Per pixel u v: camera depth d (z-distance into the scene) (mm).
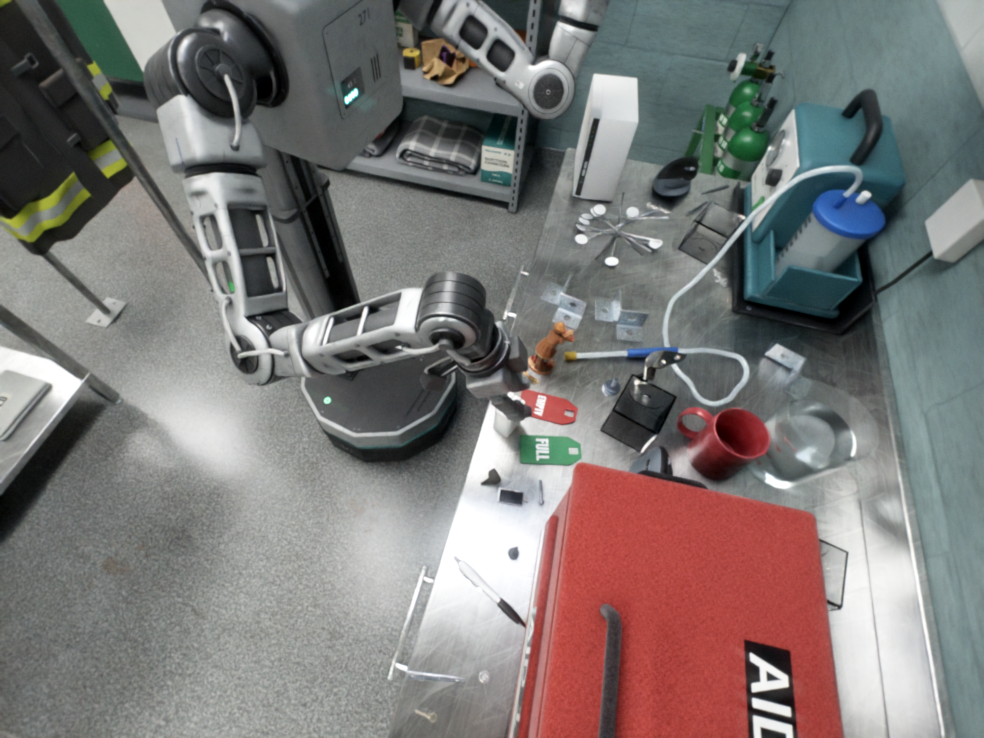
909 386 730
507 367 572
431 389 585
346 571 1520
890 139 845
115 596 1471
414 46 2109
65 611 1447
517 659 629
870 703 612
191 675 1372
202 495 1632
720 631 482
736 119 1509
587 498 547
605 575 506
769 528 534
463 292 477
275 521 1593
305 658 1399
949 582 588
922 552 630
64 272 1779
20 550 1532
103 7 2304
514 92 853
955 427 635
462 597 665
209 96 548
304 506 1620
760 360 873
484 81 1996
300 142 714
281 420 1778
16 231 1205
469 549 697
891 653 621
